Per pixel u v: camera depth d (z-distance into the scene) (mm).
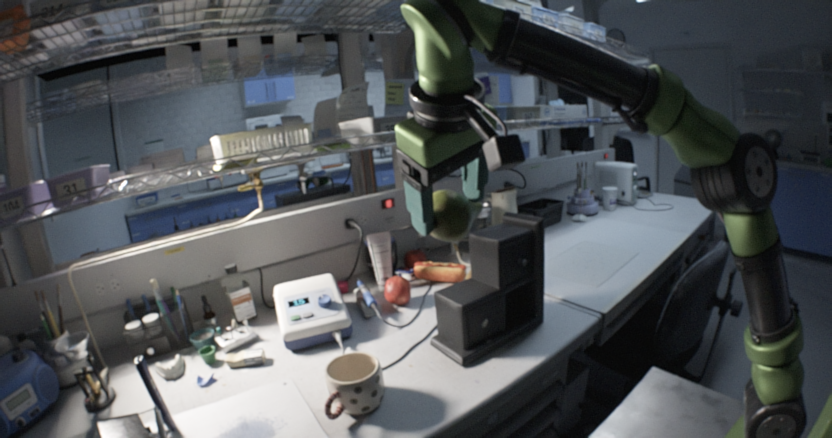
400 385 620
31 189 433
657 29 3473
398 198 1174
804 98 2260
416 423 524
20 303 556
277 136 800
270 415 546
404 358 701
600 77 260
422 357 699
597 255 1073
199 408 551
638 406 607
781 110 2524
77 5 397
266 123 3500
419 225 412
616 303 781
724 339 1660
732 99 2971
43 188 486
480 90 328
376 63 1606
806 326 1468
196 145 3512
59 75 1049
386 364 686
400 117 849
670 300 865
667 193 3952
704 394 578
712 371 1453
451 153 341
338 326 768
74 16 413
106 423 378
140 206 2837
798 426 230
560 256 1104
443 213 407
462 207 412
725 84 3001
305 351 745
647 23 3550
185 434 482
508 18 253
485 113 345
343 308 801
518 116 1082
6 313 528
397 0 771
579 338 705
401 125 337
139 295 764
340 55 1396
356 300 957
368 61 1552
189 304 857
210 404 564
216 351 747
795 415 234
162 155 1231
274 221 958
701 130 252
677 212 1419
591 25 1266
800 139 2409
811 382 1072
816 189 2037
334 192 1575
